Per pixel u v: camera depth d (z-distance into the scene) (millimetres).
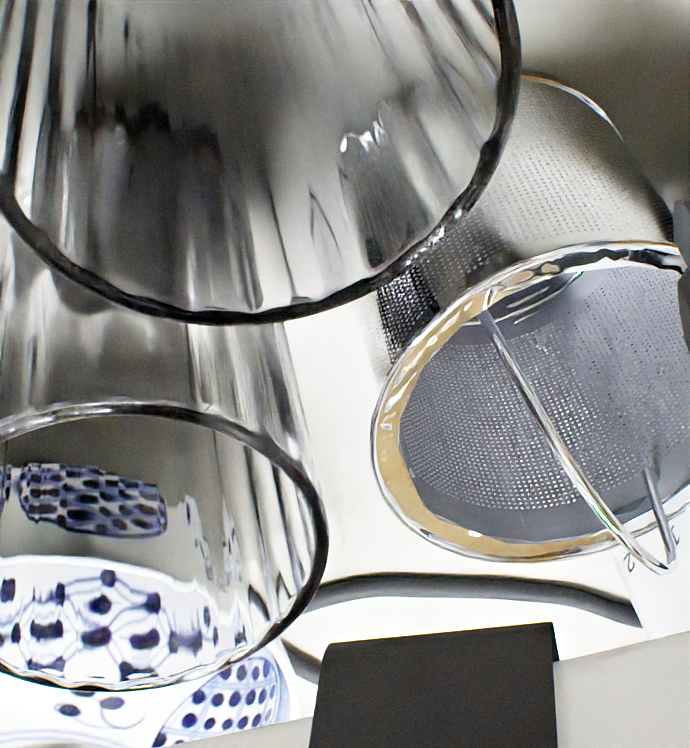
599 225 209
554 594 365
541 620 381
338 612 362
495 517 246
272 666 278
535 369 282
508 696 55
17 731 244
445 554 353
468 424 268
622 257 199
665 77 263
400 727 55
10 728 244
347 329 294
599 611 373
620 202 217
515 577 365
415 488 230
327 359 299
